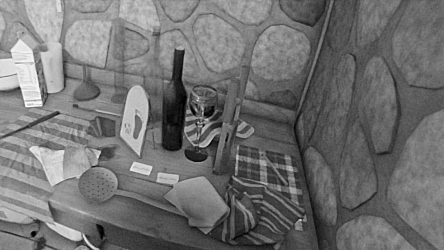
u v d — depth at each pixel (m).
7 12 0.904
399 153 0.372
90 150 0.654
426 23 0.335
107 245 1.179
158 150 0.755
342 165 0.570
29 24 0.925
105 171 0.625
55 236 1.127
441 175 0.272
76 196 0.553
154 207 0.588
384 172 0.406
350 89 0.590
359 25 0.566
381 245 0.357
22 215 1.053
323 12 0.809
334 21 0.741
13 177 0.537
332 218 0.567
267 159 0.803
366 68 0.528
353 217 0.480
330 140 0.672
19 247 1.029
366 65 0.530
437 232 0.261
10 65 0.885
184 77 1.008
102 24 0.906
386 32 0.453
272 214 0.628
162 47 0.938
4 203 0.549
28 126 0.692
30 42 0.704
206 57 0.946
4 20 0.923
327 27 0.820
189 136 0.834
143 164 0.694
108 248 1.167
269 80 0.976
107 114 0.847
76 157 0.629
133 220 0.545
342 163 0.572
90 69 0.987
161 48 0.940
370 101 0.486
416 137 0.333
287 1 0.801
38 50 0.748
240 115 1.011
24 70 0.712
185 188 0.643
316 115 0.808
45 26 0.917
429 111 0.316
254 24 0.866
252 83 0.987
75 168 0.608
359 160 0.494
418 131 0.331
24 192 0.519
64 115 0.789
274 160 0.820
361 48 0.561
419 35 0.346
